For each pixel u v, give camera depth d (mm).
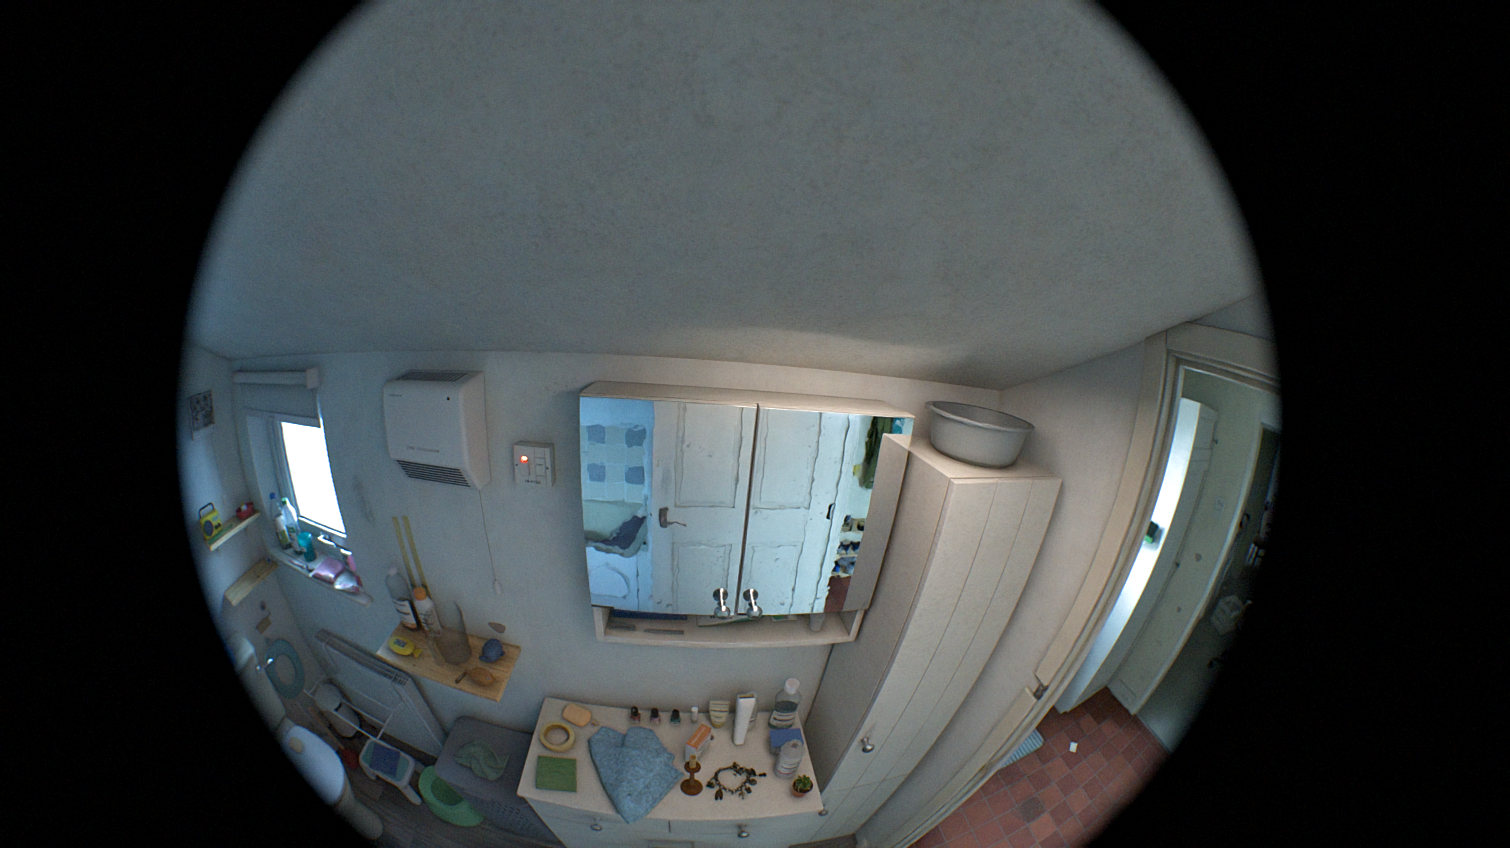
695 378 803
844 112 206
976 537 610
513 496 829
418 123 174
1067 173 192
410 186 241
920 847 859
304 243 254
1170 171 118
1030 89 136
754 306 538
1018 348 578
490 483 817
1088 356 548
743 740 900
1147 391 408
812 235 362
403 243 328
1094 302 366
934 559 610
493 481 817
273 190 144
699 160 267
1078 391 601
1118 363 488
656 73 182
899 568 717
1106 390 522
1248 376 182
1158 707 929
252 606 597
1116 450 491
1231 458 830
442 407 664
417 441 674
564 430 805
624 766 736
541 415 793
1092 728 1146
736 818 652
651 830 672
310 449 886
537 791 626
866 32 139
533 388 779
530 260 410
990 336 549
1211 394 1025
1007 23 96
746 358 775
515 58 149
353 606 878
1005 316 471
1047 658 544
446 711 1014
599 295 512
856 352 697
